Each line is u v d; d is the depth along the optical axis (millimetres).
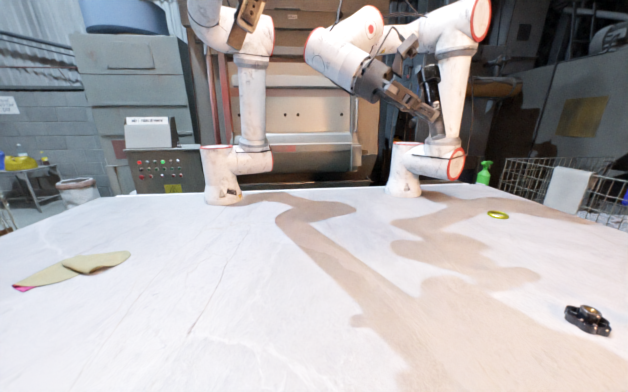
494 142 3341
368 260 518
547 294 414
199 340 332
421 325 353
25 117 3318
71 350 319
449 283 443
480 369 290
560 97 2500
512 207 822
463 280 451
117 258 529
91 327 355
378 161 4045
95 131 3462
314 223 707
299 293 421
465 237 616
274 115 1606
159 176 1839
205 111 1573
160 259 529
